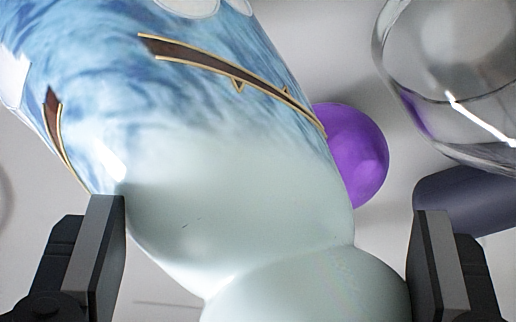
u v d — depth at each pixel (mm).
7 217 365
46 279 198
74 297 191
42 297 184
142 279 409
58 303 183
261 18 328
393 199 411
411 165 399
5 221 366
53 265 202
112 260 210
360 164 334
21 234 373
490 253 456
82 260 198
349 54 349
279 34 335
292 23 333
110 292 210
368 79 360
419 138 389
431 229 213
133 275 406
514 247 457
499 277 472
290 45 339
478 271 207
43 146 345
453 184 382
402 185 407
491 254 457
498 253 458
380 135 344
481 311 189
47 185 359
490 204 373
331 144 332
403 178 404
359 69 355
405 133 385
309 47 342
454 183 382
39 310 181
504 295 484
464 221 380
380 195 408
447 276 199
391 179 402
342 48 346
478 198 375
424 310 203
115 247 213
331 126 335
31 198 361
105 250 201
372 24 342
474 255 212
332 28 339
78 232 212
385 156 343
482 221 378
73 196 366
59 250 207
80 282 192
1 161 345
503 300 487
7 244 375
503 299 487
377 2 335
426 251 206
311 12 332
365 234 424
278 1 325
